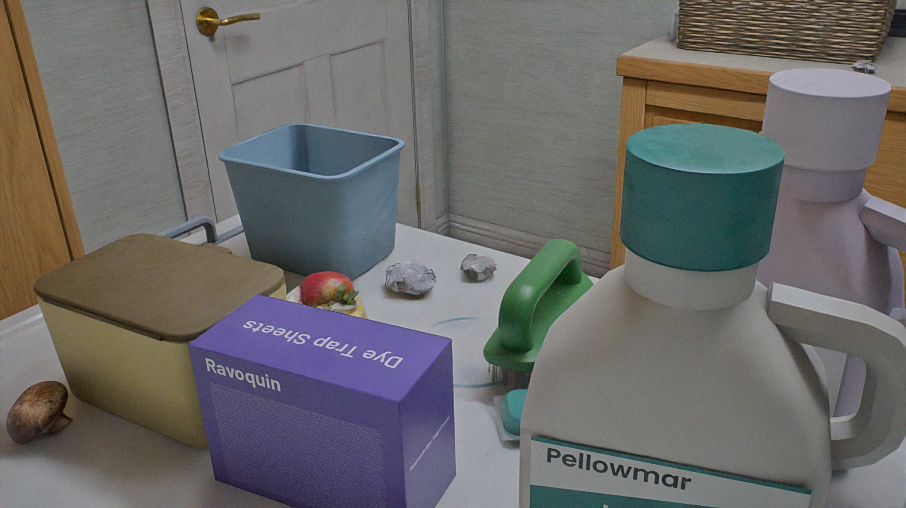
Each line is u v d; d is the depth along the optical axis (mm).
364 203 779
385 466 470
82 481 552
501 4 2565
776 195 342
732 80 1594
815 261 484
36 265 923
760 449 358
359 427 465
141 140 1867
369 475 479
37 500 537
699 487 375
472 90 2754
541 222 2797
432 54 2719
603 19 2388
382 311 748
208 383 508
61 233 939
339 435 476
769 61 1640
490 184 2863
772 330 359
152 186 1921
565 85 2543
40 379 663
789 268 497
